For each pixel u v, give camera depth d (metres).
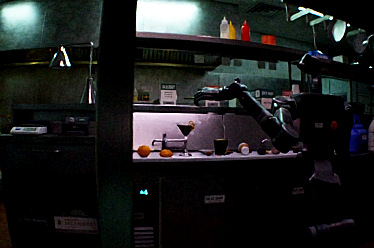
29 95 4.195
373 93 5.809
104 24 0.273
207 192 1.633
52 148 1.506
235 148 1.895
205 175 1.676
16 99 4.143
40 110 1.857
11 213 1.517
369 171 2.035
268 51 2.288
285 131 1.125
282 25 4.465
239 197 1.678
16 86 4.136
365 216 2.053
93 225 1.638
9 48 3.090
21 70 4.148
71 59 4.215
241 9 3.939
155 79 4.637
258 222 1.719
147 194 1.599
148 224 1.609
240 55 2.347
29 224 1.565
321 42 5.128
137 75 4.574
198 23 3.619
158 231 1.622
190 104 3.911
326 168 1.351
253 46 2.044
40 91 4.237
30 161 1.477
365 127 2.655
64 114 2.010
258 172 1.751
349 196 1.978
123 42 0.277
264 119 1.184
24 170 1.468
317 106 1.357
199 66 4.624
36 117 1.962
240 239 1.688
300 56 2.267
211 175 1.684
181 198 1.601
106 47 0.274
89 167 1.553
